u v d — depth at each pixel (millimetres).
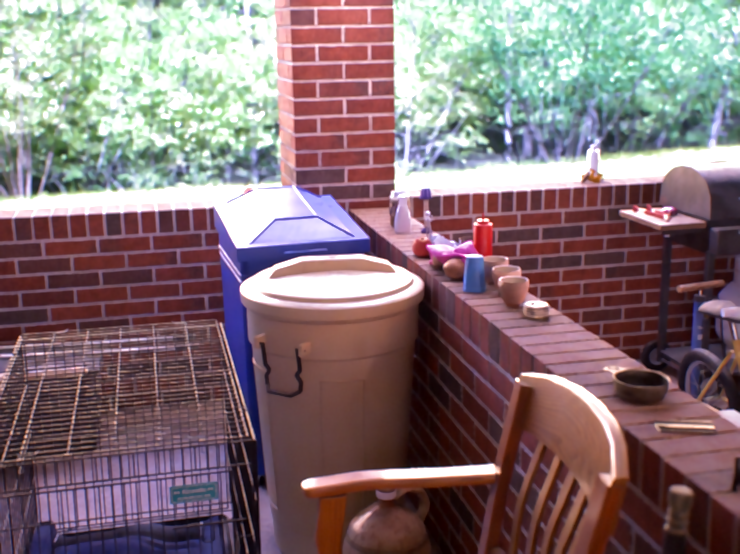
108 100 16986
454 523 2931
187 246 4210
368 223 3800
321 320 2756
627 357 2220
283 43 4115
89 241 4115
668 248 4507
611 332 4764
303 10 3882
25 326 4137
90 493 3554
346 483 2053
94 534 3053
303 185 4043
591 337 2362
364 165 4082
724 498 1558
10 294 4095
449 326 2843
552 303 4659
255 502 2364
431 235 3240
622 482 1577
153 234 4170
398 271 3037
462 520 2862
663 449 1737
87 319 4190
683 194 4297
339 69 3965
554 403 1931
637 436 1793
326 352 2797
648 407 1930
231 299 3624
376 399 2888
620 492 1576
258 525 2312
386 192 4125
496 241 4526
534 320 2504
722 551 1550
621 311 4750
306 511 2977
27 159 16578
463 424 2779
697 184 4188
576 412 1847
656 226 4129
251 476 2423
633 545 1841
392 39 3986
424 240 3194
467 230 4482
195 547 3041
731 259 4816
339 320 2757
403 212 3574
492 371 2509
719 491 1582
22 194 16167
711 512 1571
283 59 4127
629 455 1820
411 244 3413
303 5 3878
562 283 4649
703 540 1601
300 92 3952
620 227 4647
